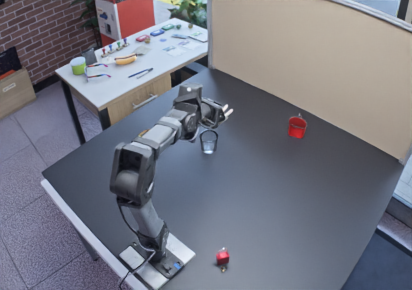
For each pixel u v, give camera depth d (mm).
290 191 1221
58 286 1692
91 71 1979
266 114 1564
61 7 2947
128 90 1803
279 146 1402
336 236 1060
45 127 2777
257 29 1529
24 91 2964
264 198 1203
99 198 1220
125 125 1533
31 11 2728
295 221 1120
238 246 1060
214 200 1206
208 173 1304
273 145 1408
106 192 1242
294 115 1554
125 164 761
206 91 1715
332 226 1092
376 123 1318
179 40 2236
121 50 2166
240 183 1261
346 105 1393
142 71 1930
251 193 1223
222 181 1271
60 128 2758
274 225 1114
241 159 1354
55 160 2469
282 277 964
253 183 1258
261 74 1667
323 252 1018
